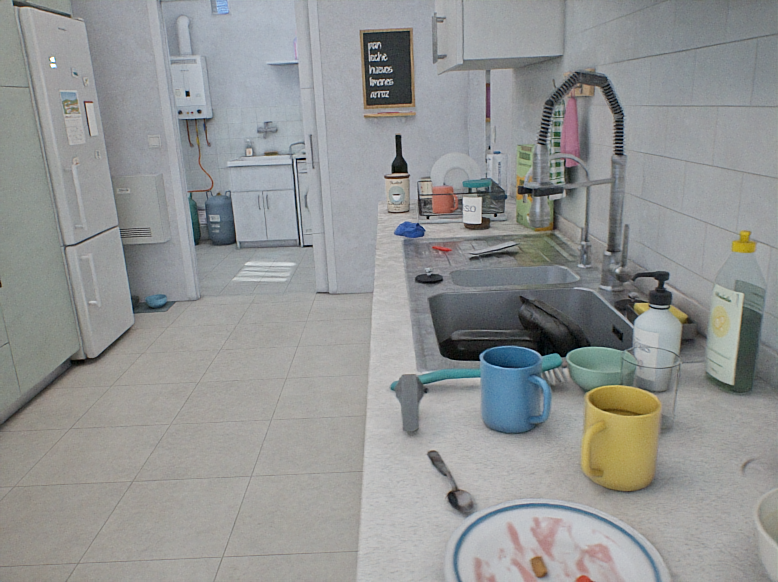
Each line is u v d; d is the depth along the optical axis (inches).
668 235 51.24
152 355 144.65
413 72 167.77
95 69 167.55
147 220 172.65
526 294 58.50
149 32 165.11
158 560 78.16
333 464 97.36
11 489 94.61
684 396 36.76
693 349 43.11
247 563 76.95
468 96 170.44
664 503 27.30
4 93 115.72
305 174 241.35
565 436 33.03
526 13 77.38
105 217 148.11
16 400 119.84
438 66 105.54
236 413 115.16
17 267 117.35
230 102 256.77
